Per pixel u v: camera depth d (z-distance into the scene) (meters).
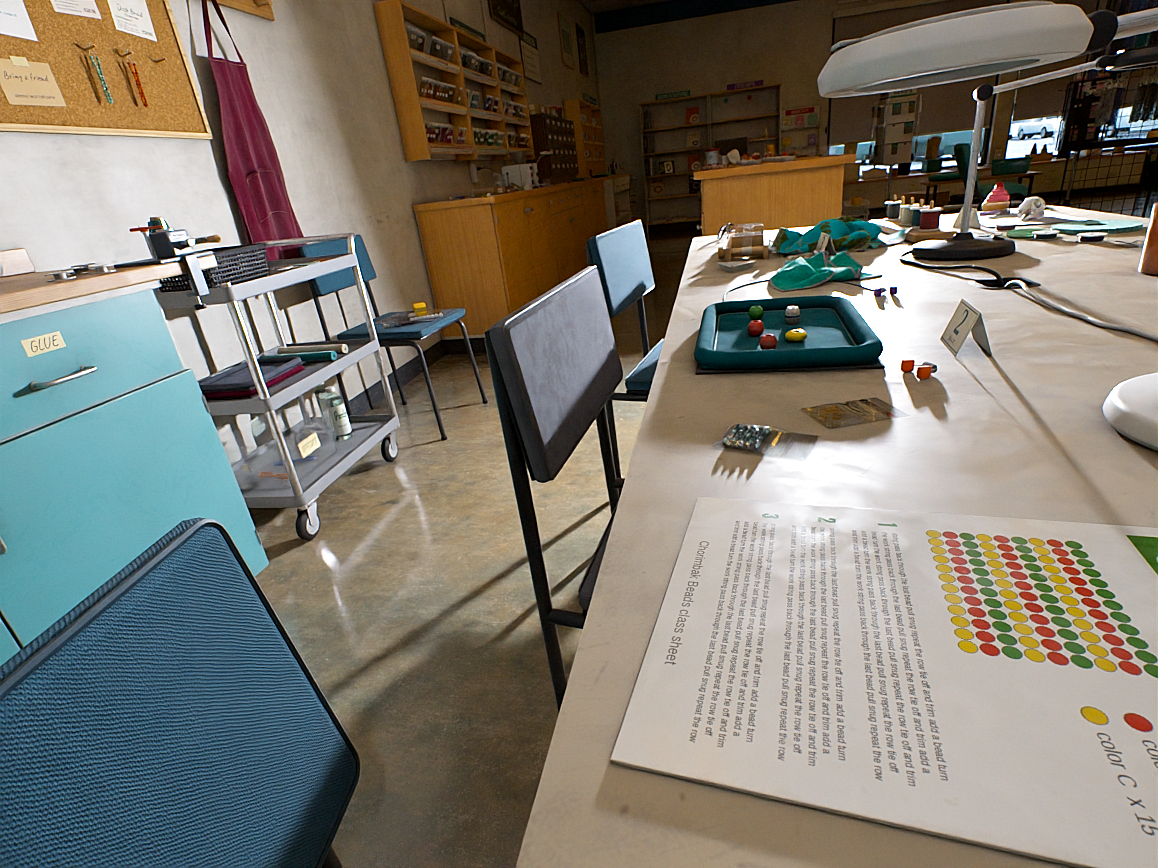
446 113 3.918
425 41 3.652
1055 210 1.591
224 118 2.109
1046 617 0.289
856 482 0.427
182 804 0.259
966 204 1.135
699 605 0.323
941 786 0.220
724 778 0.231
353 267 2.136
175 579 0.279
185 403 1.381
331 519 2.012
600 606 0.334
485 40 4.621
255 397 1.786
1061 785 0.215
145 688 0.253
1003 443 0.456
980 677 0.261
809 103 8.671
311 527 1.883
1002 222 1.477
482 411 2.819
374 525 1.944
